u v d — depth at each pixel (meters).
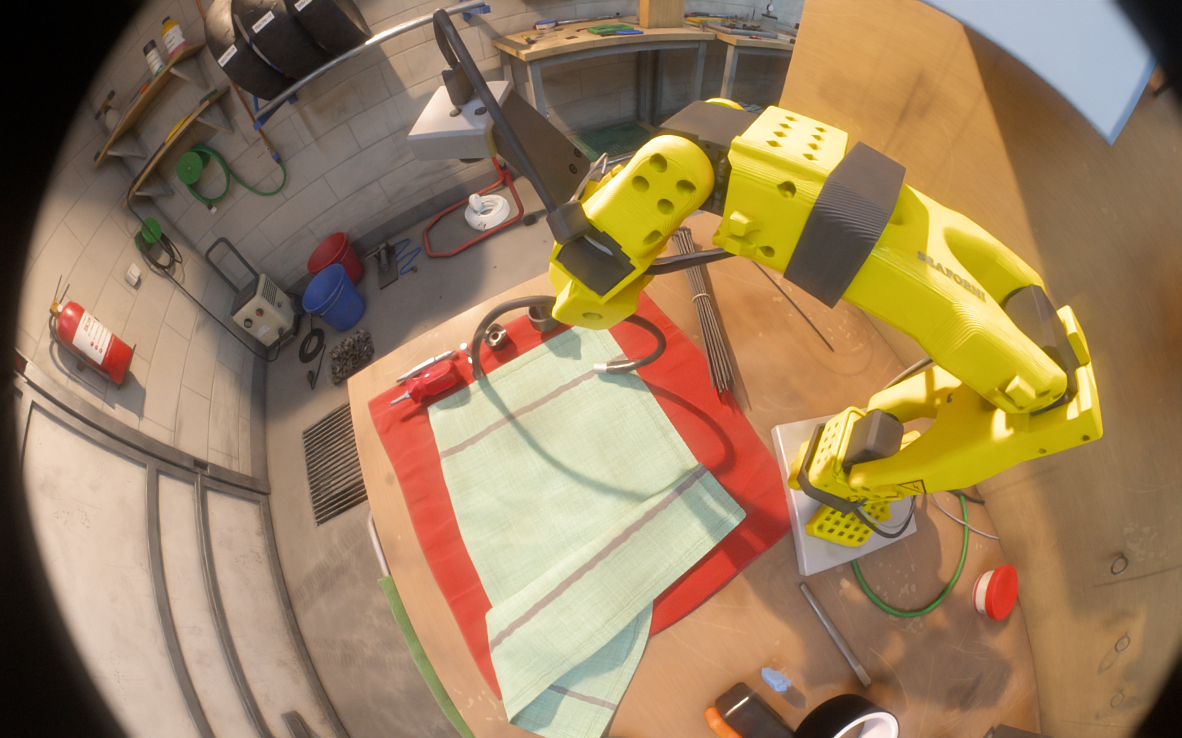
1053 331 0.052
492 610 0.235
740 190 0.077
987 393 0.067
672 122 0.083
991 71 0.092
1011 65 0.072
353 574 0.969
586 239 0.106
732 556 0.267
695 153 0.078
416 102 1.153
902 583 0.244
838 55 0.207
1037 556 0.182
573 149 0.138
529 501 0.284
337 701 0.699
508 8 0.956
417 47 0.913
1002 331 0.055
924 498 0.278
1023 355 0.053
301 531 1.011
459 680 0.213
